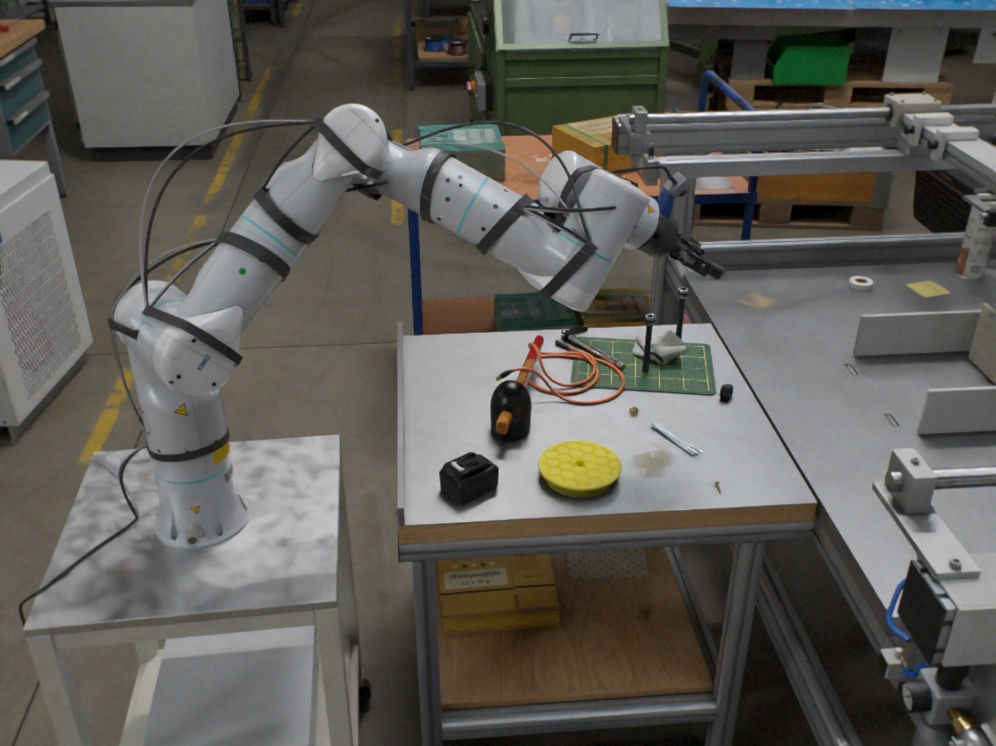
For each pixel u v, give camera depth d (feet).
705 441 6.196
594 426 6.341
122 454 6.153
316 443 6.258
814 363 7.038
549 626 6.989
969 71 24.506
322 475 5.963
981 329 6.895
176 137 18.290
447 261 14.565
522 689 6.497
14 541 9.091
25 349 10.413
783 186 15.351
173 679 6.308
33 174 10.529
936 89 17.862
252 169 18.128
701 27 17.648
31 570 8.752
